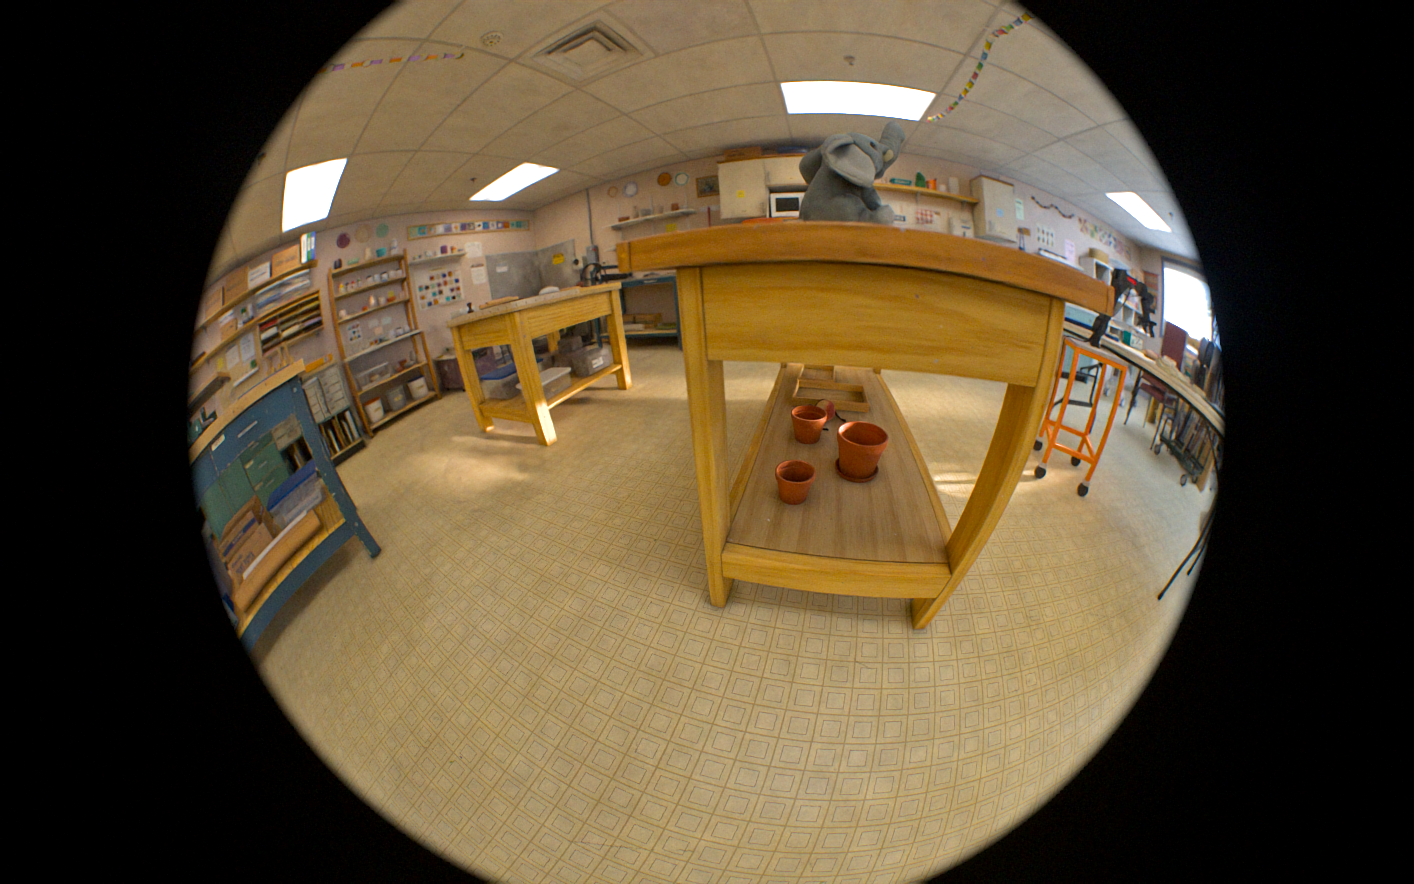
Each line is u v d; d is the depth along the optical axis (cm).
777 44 90.0
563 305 168.1
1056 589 46.6
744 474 90.9
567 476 137.7
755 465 94.5
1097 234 128.3
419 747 21.1
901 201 250.2
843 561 58.6
